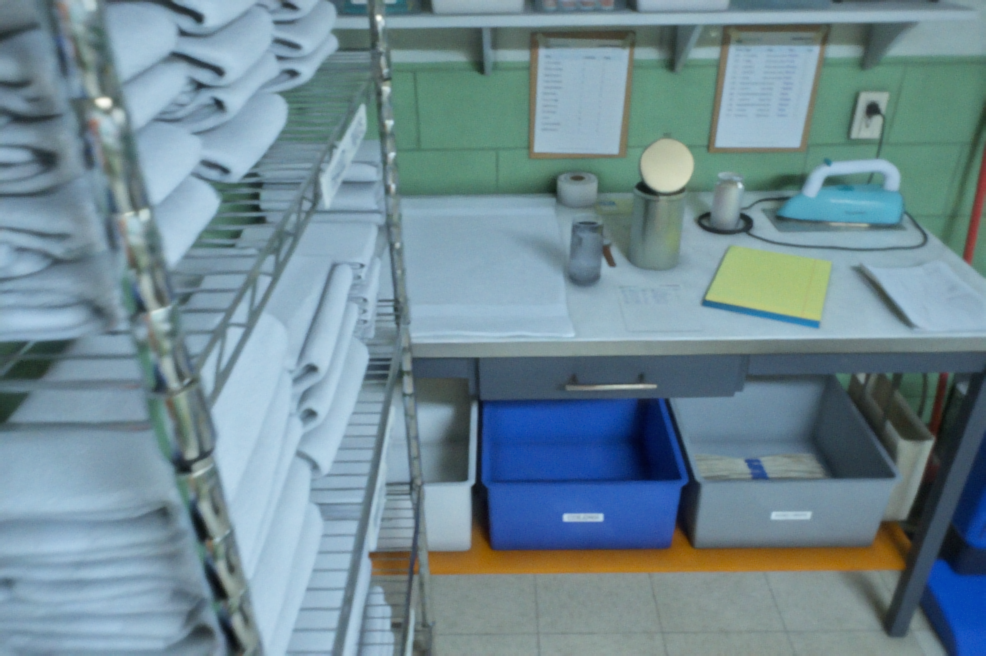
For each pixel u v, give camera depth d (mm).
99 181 335
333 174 702
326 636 1112
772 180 2054
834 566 1817
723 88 1927
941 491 1667
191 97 621
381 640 1569
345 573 1217
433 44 1878
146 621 569
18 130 387
